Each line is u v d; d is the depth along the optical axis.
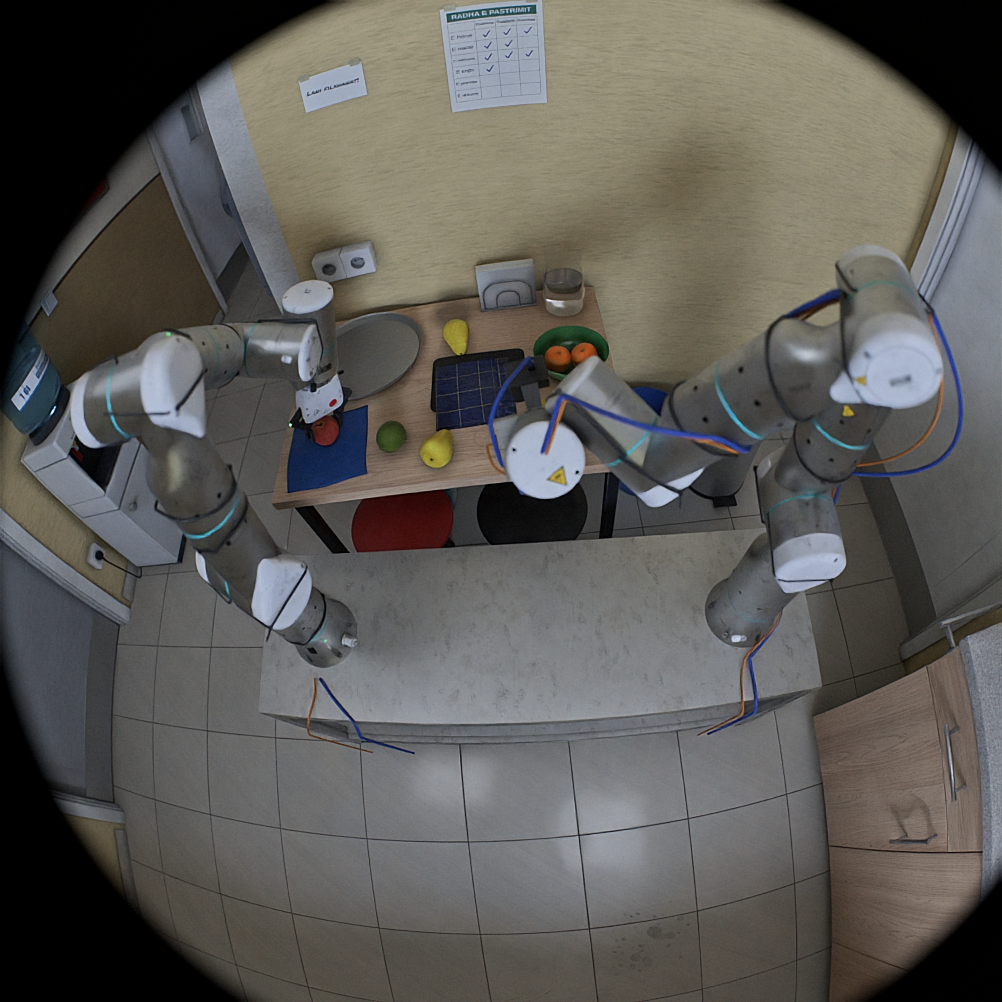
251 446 2.103
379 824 1.387
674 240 1.245
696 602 1.095
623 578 1.127
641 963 1.142
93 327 1.410
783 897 1.210
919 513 1.512
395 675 1.038
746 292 1.411
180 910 1.113
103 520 1.438
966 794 0.651
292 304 0.764
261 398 2.244
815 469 0.648
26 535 1.061
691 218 1.178
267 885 1.241
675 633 1.065
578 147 0.981
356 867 1.309
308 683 1.027
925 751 0.829
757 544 0.849
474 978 1.124
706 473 1.777
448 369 1.205
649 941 1.182
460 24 0.642
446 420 1.136
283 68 0.629
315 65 0.653
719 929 1.181
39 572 1.168
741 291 1.408
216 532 0.559
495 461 1.086
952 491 1.309
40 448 1.019
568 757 1.493
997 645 0.691
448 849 1.354
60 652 1.229
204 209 2.220
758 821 1.354
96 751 1.295
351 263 1.165
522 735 1.391
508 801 1.430
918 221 1.077
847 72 0.684
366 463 1.098
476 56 0.729
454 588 1.127
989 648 0.691
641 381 1.753
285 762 1.471
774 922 1.167
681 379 1.756
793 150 0.950
